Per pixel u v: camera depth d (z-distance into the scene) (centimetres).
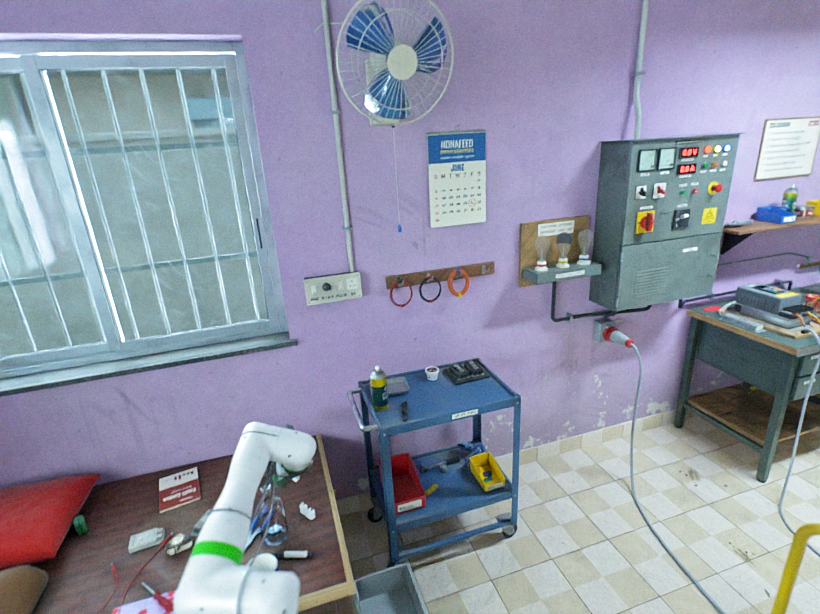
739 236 250.3
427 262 208.8
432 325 219.7
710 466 255.6
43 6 142.4
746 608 179.7
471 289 220.1
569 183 218.7
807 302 247.1
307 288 190.7
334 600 143.1
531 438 262.4
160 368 184.5
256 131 180.0
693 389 292.5
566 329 245.6
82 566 154.2
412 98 167.8
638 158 201.9
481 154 199.5
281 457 140.0
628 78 211.2
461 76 187.8
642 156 202.3
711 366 290.9
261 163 184.1
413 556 211.1
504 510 234.0
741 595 184.8
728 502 230.5
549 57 196.7
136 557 156.4
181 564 152.7
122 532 167.3
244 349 192.8
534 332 239.7
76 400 180.9
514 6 185.7
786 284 288.8
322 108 175.6
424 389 200.7
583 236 227.9
